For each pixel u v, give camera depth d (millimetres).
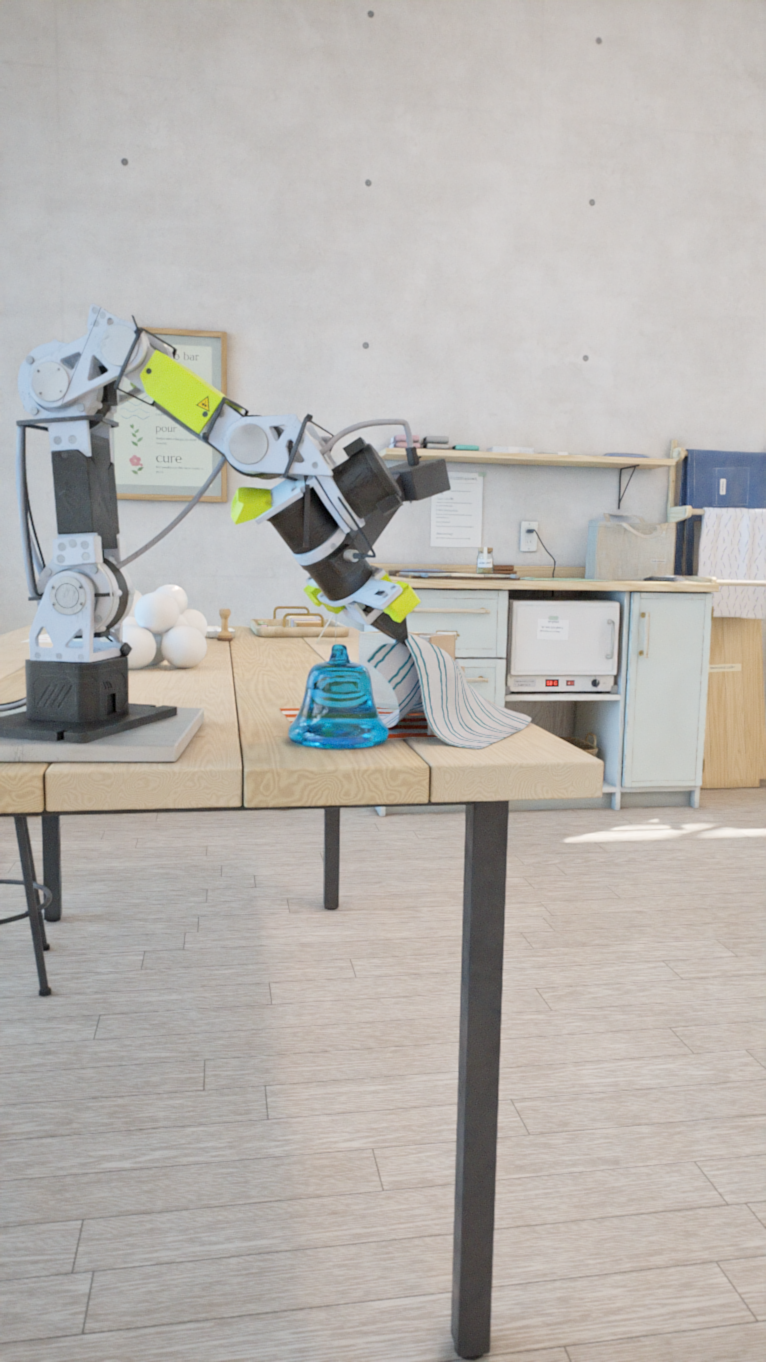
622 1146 1560
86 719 934
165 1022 1945
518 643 3535
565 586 3492
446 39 3702
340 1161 1507
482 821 1057
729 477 4002
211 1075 1750
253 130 3623
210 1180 1456
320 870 2909
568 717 4108
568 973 2213
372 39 3656
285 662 1744
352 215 3721
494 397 3900
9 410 3595
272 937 2390
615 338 3956
